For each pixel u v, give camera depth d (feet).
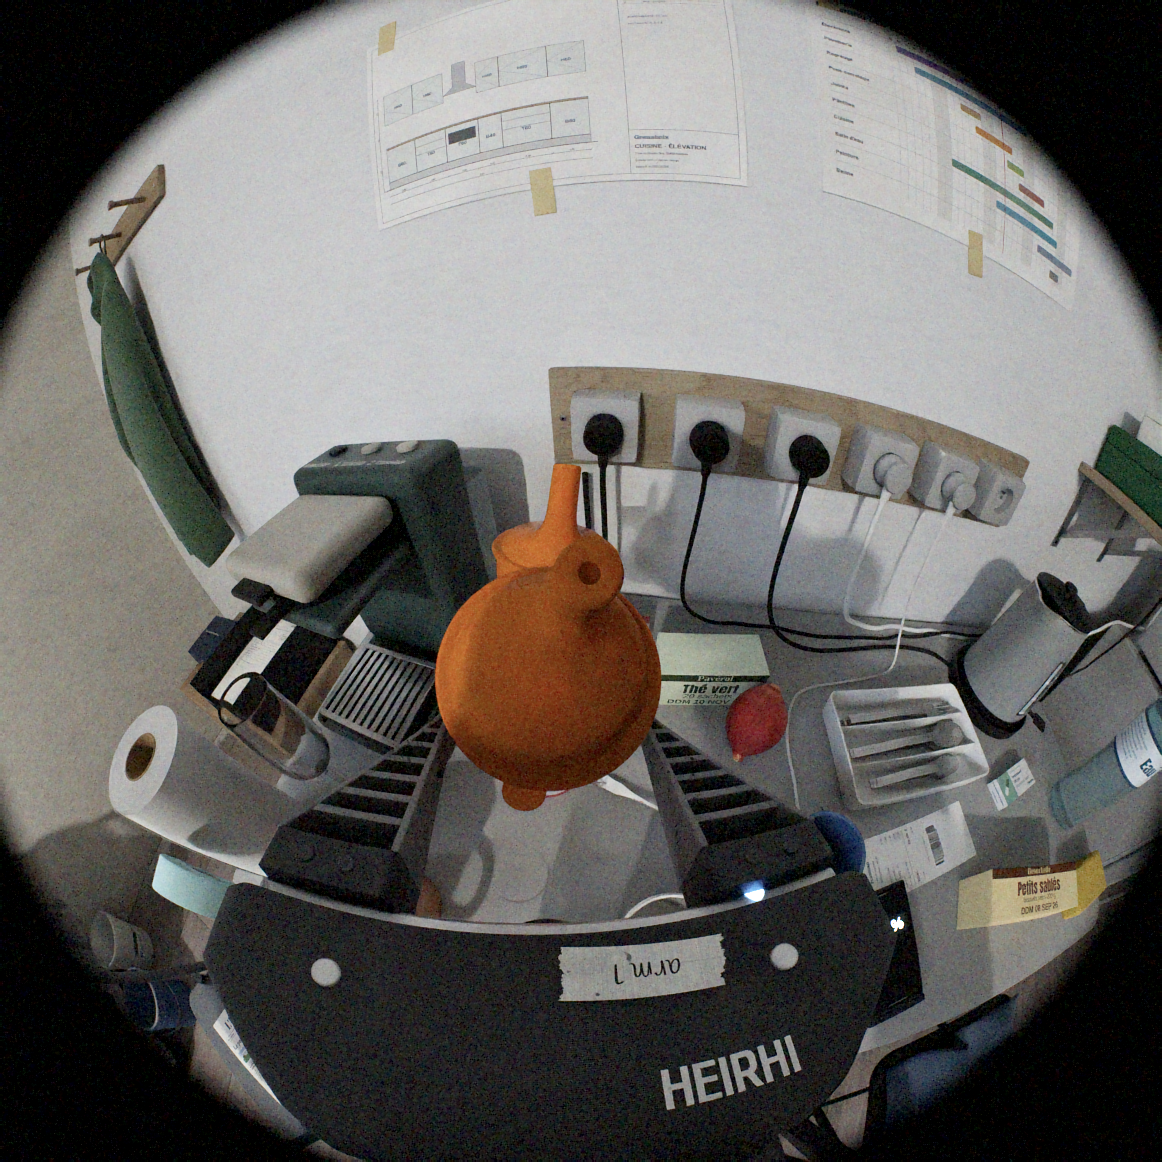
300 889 0.169
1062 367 0.576
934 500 1.067
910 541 1.411
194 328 1.194
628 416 1.183
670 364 1.209
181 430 1.636
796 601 1.810
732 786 0.314
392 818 0.238
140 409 1.228
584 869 0.987
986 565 1.338
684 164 0.701
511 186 0.828
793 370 1.108
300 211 0.840
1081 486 0.809
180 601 2.991
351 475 0.982
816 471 1.066
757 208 0.756
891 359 0.953
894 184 0.508
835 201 0.648
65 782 1.056
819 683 1.453
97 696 1.738
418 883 0.231
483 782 1.224
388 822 0.234
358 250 1.001
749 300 0.986
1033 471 0.934
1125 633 0.780
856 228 0.687
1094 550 0.940
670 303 1.059
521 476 1.647
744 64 0.360
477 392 1.407
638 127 0.628
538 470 1.612
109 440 1.743
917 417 1.016
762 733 1.121
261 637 0.750
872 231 0.671
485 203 0.880
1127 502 0.470
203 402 1.557
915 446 0.972
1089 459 0.710
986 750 1.006
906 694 1.250
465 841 1.054
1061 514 0.963
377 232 0.952
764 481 1.431
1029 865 0.531
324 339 1.284
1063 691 1.315
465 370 1.347
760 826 0.275
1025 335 0.610
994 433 0.937
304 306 1.168
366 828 0.235
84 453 1.468
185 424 1.692
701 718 1.391
